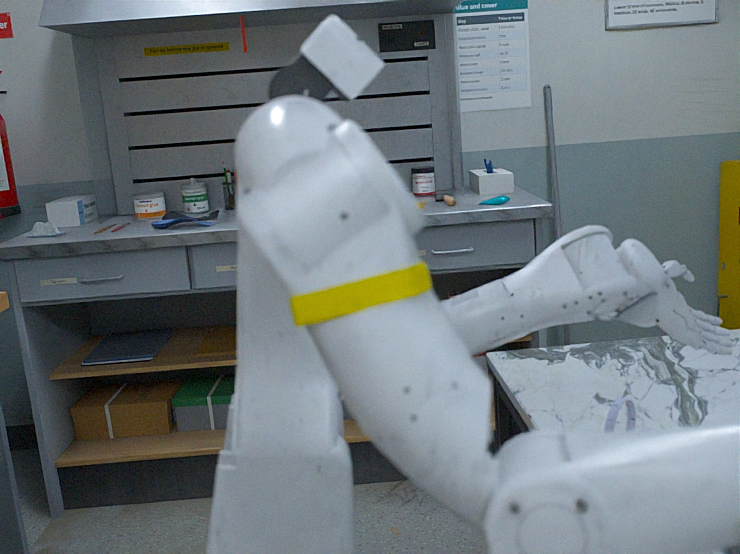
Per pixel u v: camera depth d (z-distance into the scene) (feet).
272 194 1.720
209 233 7.704
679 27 9.560
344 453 2.461
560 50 9.557
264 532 2.457
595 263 3.156
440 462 1.702
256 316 2.452
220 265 7.876
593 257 3.169
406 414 1.698
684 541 1.656
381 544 7.500
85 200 9.000
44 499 8.891
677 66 9.659
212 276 7.896
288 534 2.468
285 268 1.694
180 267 7.862
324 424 2.459
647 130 9.811
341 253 1.683
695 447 1.690
